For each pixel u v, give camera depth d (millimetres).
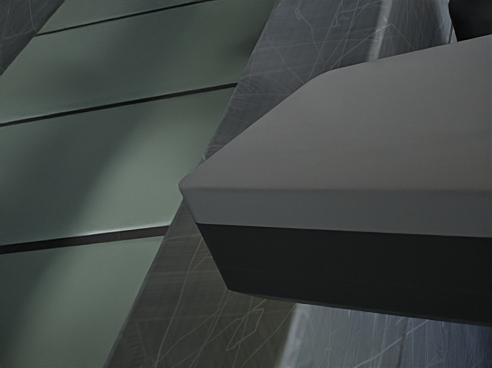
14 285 352
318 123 81
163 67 468
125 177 392
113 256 349
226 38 474
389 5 320
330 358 218
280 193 72
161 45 490
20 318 334
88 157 415
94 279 341
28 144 442
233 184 77
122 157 406
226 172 80
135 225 362
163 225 358
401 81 82
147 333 214
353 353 234
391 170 67
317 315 213
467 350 371
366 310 74
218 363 200
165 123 420
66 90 479
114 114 442
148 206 369
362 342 242
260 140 84
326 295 75
